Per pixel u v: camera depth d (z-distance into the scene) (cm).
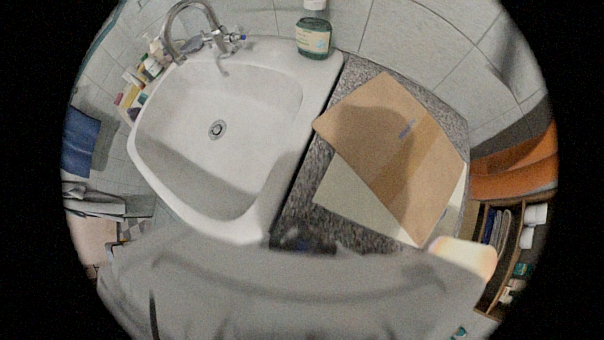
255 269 5.7
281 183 21.2
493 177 19.1
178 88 35.0
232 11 21.3
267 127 37.7
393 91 24.4
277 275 5.6
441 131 22.7
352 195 20.7
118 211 42.9
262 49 27.6
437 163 21.3
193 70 32.4
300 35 21.2
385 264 7.1
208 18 16.0
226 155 36.4
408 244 18.9
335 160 21.8
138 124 24.9
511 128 12.9
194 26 25.2
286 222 20.0
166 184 22.1
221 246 6.9
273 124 37.7
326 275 6.1
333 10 18.4
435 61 18.3
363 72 25.8
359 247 19.1
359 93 24.0
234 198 32.3
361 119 22.8
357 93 23.9
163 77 28.0
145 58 20.9
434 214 19.3
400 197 20.1
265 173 34.1
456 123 24.0
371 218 19.9
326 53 24.2
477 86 15.2
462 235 42.7
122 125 47.5
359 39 23.1
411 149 21.8
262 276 5.3
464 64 13.9
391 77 25.3
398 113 23.2
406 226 19.1
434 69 20.1
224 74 31.8
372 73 25.9
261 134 37.3
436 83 22.8
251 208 20.5
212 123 38.4
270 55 27.0
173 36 28.2
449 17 8.3
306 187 21.1
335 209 20.3
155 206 97.7
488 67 9.6
